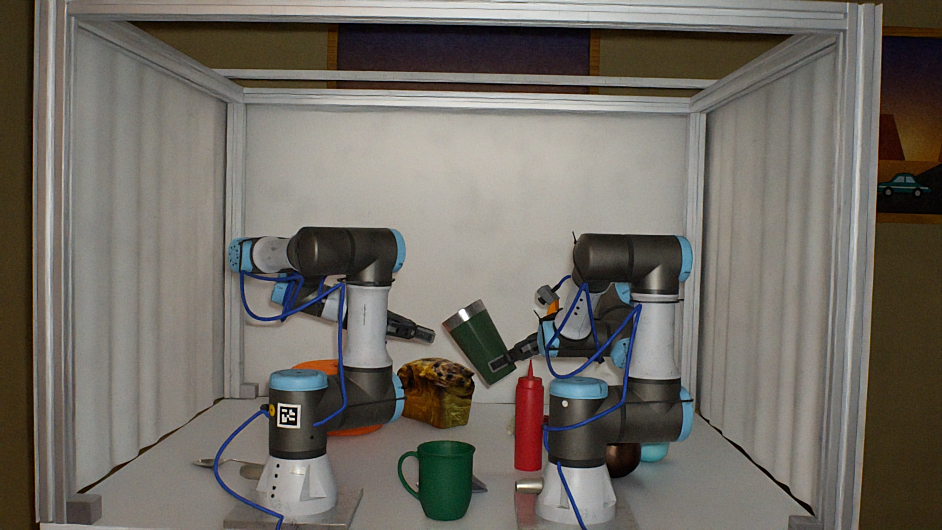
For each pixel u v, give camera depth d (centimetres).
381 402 139.3
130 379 160.7
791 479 151.5
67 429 126.6
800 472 147.1
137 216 162.8
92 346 145.3
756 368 172.5
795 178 154.1
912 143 243.4
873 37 120.9
